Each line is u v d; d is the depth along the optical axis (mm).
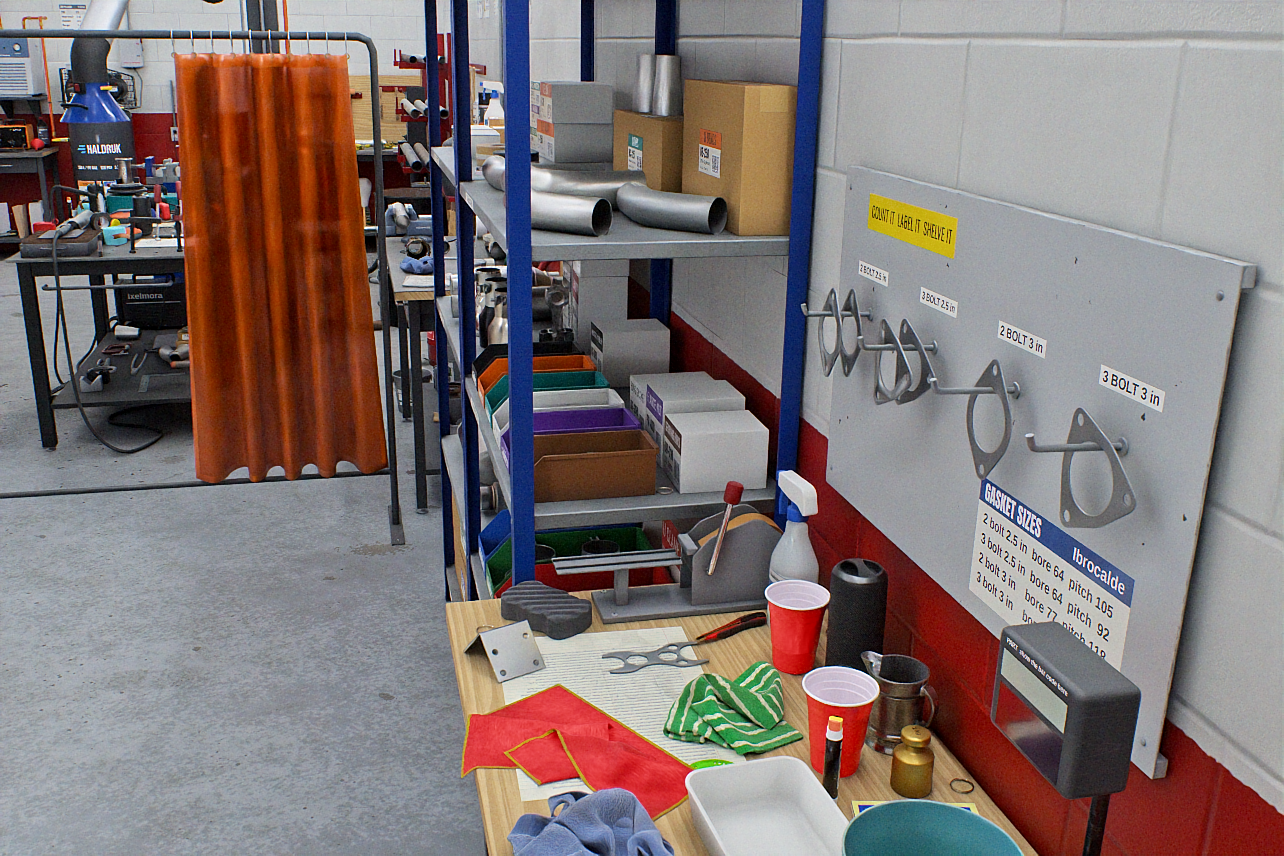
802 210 1930
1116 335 1151
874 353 1701
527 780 1492
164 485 4327
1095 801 1054
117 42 9955
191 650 3618
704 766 1525
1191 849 1112
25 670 3481
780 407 2030
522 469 1956
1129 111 1142
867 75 1715
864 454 1755
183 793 2929
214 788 2952
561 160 3132
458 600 3712
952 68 1473
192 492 4880
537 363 2657
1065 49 1238
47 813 2838
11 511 4648
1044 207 1295
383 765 3062
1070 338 1227
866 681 1523
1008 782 1438
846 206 1767
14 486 4908
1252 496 1011
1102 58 1178
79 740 3139
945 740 1594
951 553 1508
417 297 4418
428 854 2728
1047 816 1356
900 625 1713
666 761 1535
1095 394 1190
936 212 1494
